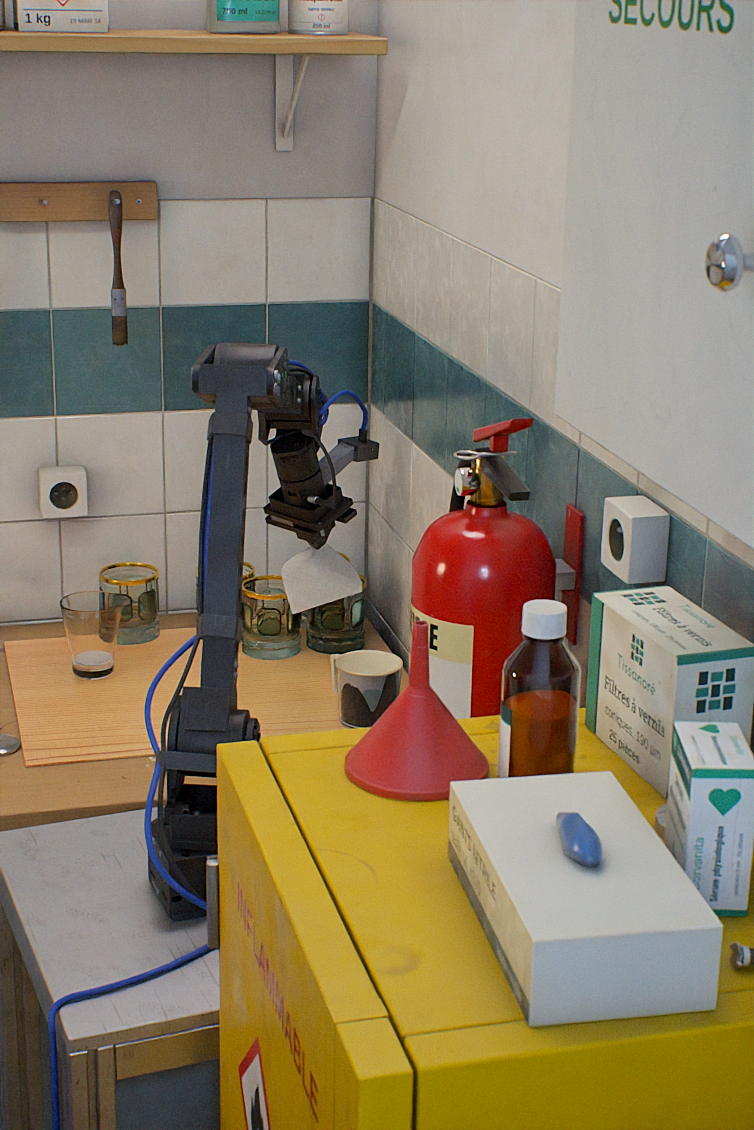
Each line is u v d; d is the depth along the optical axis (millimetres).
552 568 1762
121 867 1833
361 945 1164
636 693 1407
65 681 2344
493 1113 1059
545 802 1233
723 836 1187
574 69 1326
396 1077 1035
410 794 1363
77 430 2482
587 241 1322
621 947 1071
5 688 2326
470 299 2091
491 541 1727
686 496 1181
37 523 2509
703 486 1155
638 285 1236
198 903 1680
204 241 2444
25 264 2392
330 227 2484
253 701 2293
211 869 1491
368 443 2397
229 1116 1525
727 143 1091
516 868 1142
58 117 2345
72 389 2462
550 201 1819
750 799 1179
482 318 2052
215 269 2461
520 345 1931
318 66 2412
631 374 1258
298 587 2400
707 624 1403
